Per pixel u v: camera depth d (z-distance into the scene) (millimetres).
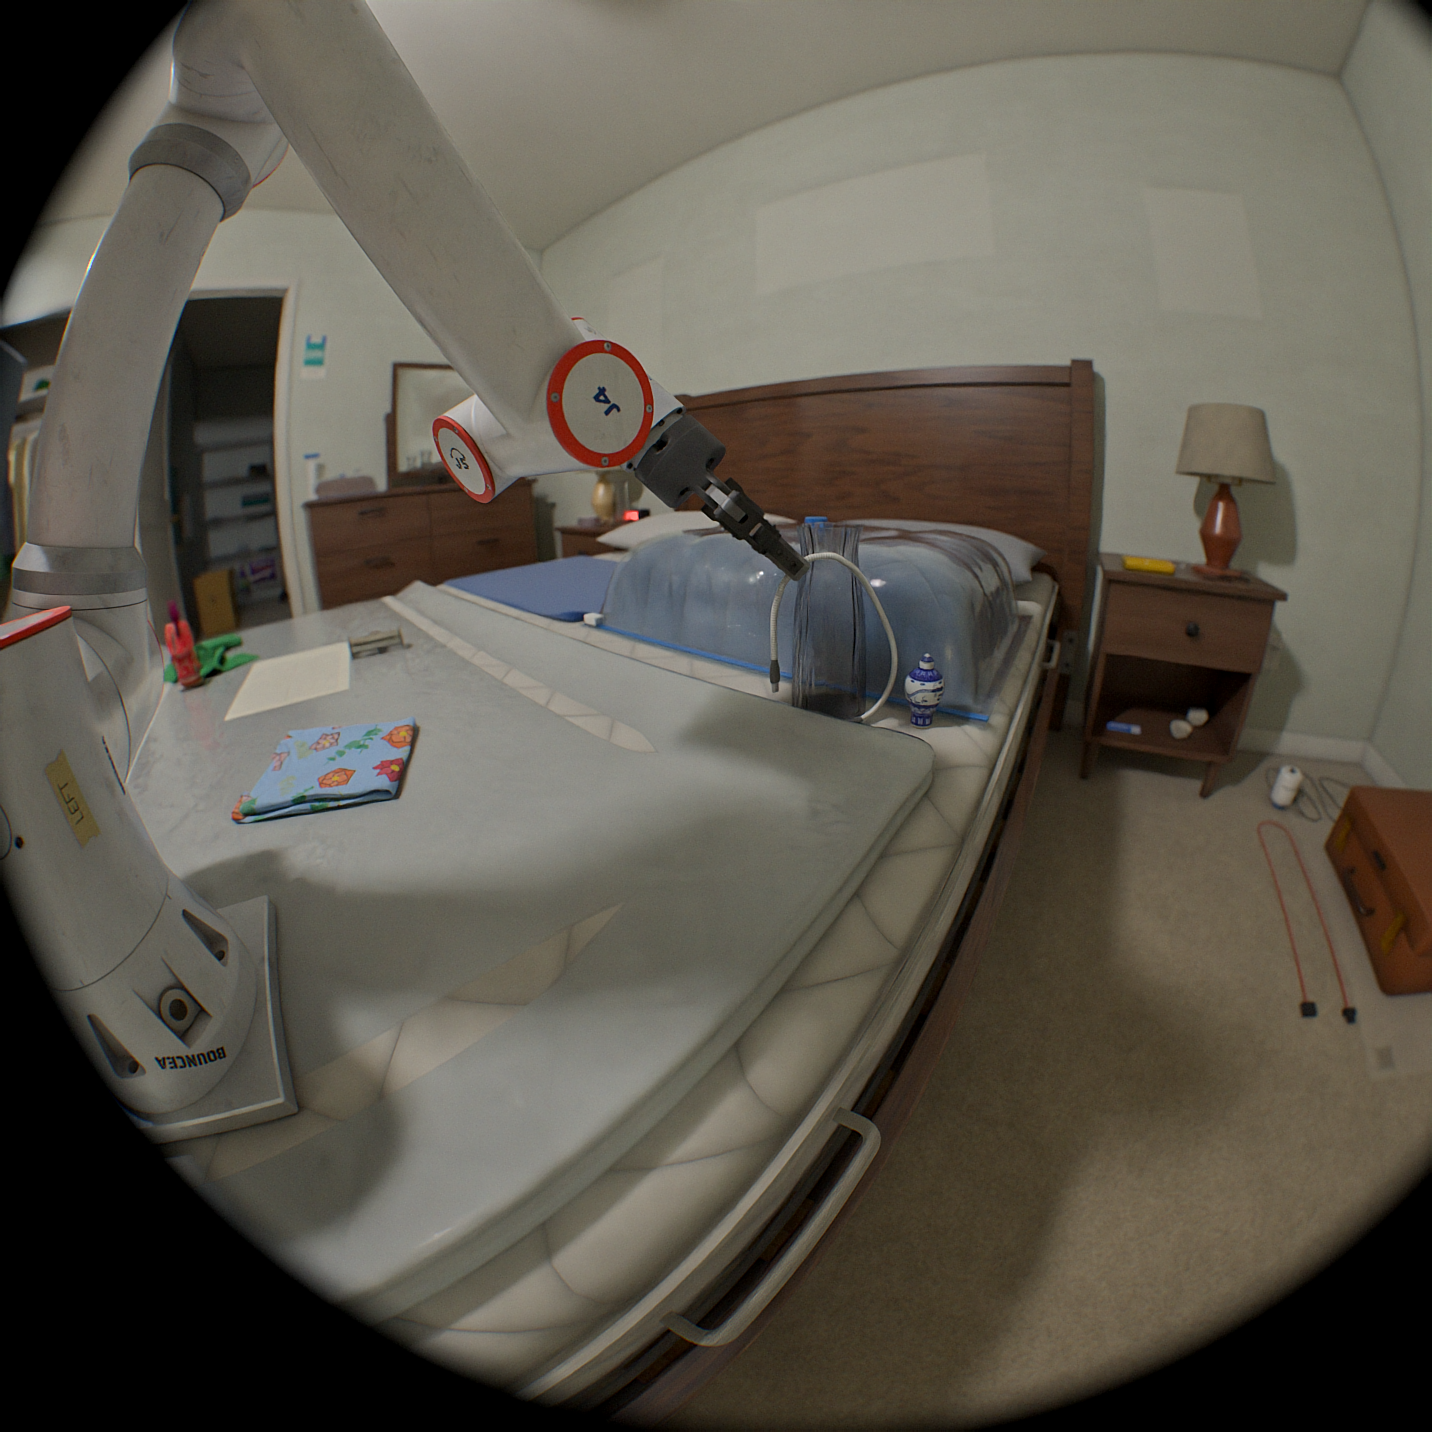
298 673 520
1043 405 1313
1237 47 528
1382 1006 246
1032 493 1390
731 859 305
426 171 138
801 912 259
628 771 405
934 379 1455
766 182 1672
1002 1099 411
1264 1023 367
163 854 135
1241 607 866
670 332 2097
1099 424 1292
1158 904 706
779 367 1838
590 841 310
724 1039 172
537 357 229
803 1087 160
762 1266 129
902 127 1330
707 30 971
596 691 568
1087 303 1215
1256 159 732
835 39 1043
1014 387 1347
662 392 394
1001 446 1410
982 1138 357
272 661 548
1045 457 1345
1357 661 918
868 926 251
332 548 1576
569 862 285
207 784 234
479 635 765
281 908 164
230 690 423
